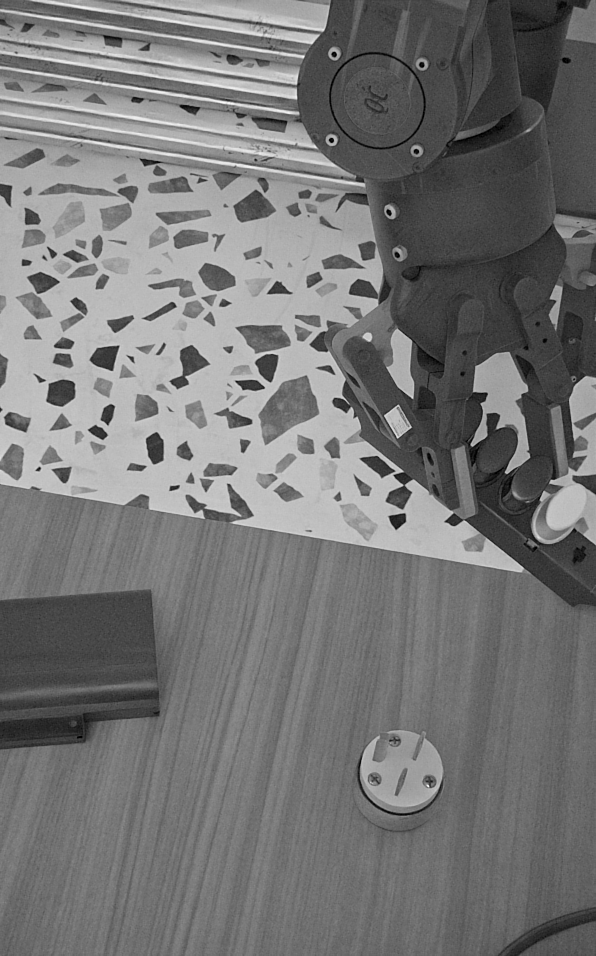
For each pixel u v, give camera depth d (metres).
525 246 0.633
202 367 0.839
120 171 0.913
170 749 0.718
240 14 0.960
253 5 1.000
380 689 0.740
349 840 0.699
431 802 0.675
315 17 0.997
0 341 0.842
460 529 0.792
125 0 0.963
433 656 0.750
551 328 0.676
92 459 0.804
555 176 0.891
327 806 0.707
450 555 0.784
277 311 0.863
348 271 0.880
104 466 0.802
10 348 0.840
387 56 0.539
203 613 0.757
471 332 0.657
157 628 0.751
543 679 0.746
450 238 0.623
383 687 0.740
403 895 0.687
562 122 0.915
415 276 0.649
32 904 0.677
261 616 0.758
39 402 0.822
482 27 0.571
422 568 0.776
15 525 0.778
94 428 0.815
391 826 0.681
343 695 0.737
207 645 0.748
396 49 0.537
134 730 0.722
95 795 0.705
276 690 0.737
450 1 0.523
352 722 0.730
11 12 0.970
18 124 0.916
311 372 0.841
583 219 0.899
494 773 0.719
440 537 0.789
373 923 0.679
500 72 0.607
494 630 0.759
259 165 0.909
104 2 0.966
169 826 0.699
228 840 0.696
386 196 0.629
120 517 0.784
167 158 0.914
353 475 0.807
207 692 0.735
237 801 0.706
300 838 0.698
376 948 0.674
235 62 0.967
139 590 0.734
